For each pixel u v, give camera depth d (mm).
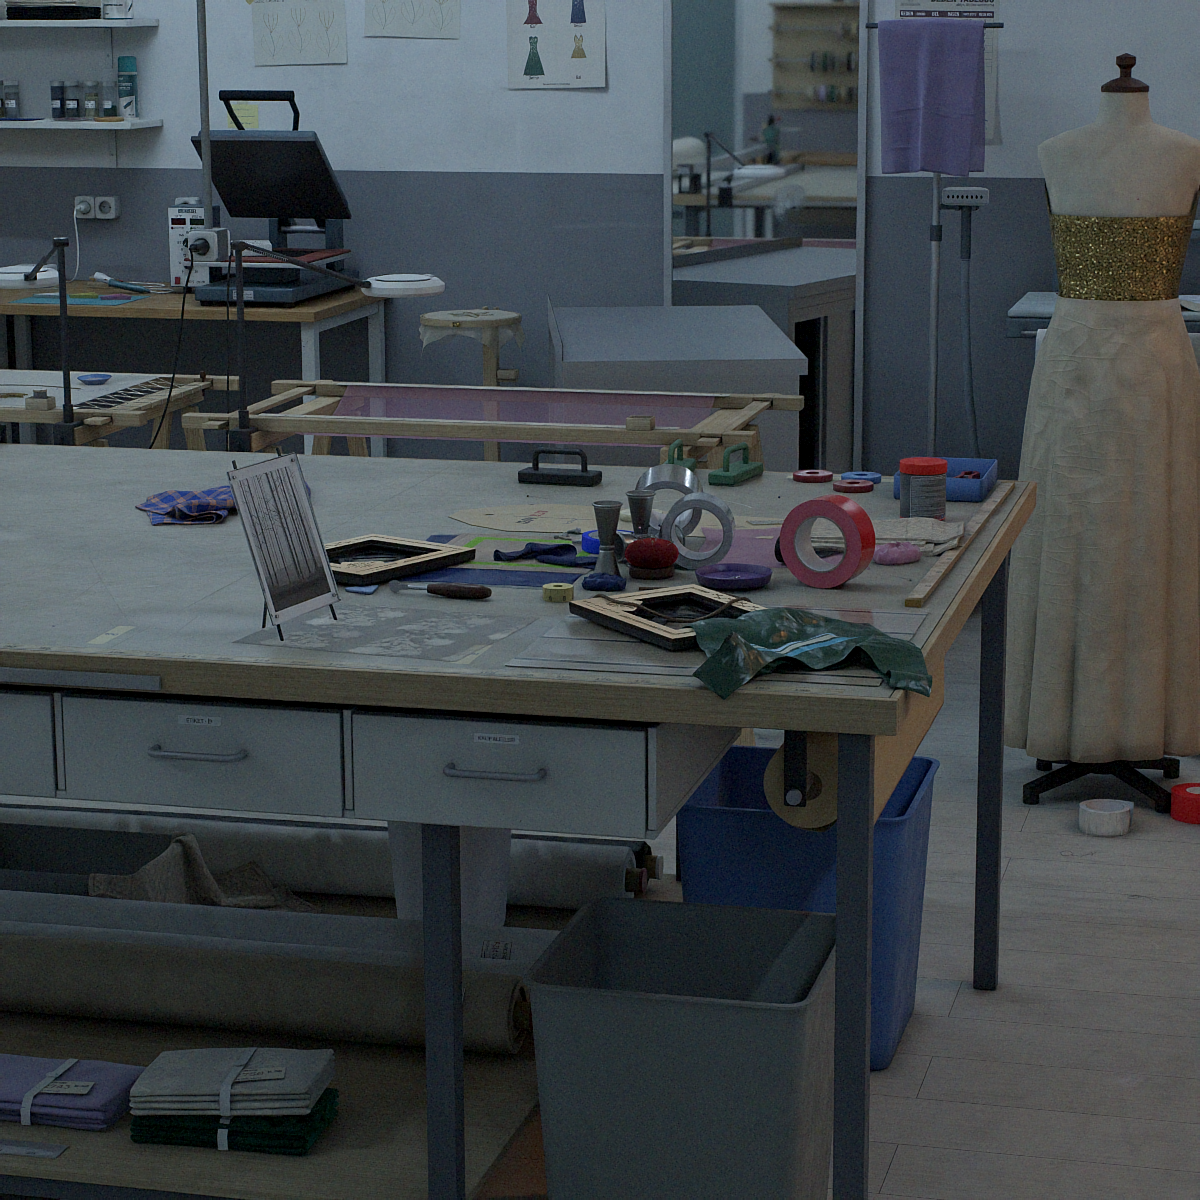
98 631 3830
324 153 8242
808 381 8452
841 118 8270
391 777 3651
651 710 3518
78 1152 3981
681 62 8352
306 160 8225
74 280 8963
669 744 3628
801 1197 3880
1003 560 4904
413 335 8740
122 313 8207
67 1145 4000
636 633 3747
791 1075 3765
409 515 4661
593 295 8574
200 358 8929
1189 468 6050
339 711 3659
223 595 4053
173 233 8513
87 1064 4202
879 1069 4694
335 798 3677
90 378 6944
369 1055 4335
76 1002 4448
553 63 8454
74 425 6411
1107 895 5594
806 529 4109
